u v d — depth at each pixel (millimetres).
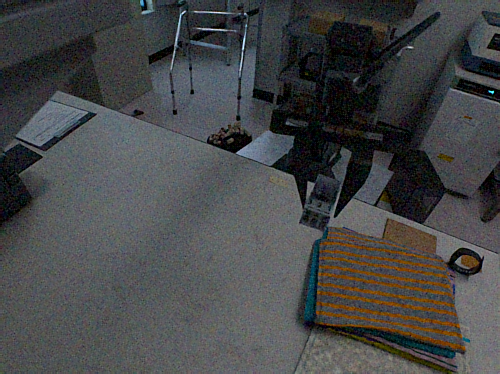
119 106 2670
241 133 2042
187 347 483
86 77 2385
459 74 1561
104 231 647
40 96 146
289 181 790
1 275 549
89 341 476
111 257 601
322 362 469
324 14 1899
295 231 674
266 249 636
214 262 608
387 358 473
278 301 553
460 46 1886
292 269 604
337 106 246
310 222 353
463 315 532
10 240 610
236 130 2037
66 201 704
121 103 2678
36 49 122
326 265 575
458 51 1911
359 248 607
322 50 632
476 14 1733
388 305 512
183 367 459
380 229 685
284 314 534
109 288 551
